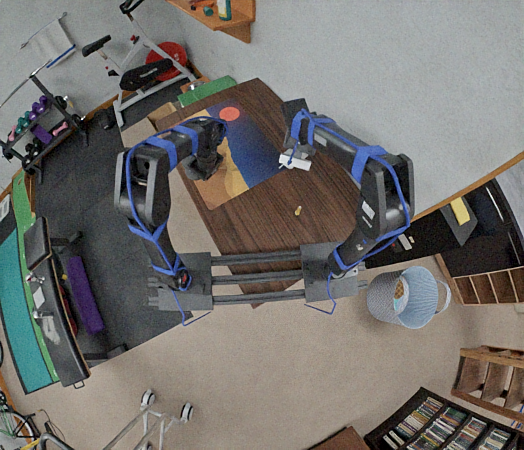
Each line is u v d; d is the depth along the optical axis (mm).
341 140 336
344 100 607
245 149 817
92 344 1165
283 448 989
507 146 224
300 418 1070
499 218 730
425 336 1214
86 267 1337
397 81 397
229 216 739
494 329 1166
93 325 1117
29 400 885
